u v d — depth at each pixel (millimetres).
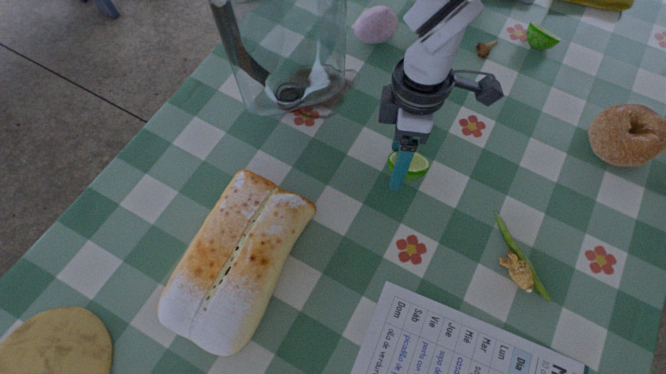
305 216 518
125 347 472
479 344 487
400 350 481
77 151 1407
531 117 630
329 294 507
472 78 658
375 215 553
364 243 536
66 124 1449
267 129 602
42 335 472
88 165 1387
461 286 517
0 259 1245
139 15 1677
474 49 684
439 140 606
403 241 539
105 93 1511
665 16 730
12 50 1577
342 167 581
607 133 572
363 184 571
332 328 490
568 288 521
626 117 577
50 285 497
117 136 1438
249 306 457
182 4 1713
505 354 484
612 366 485
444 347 484
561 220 560
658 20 726
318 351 478
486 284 519
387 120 463
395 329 491
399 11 713
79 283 500
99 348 467
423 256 532
